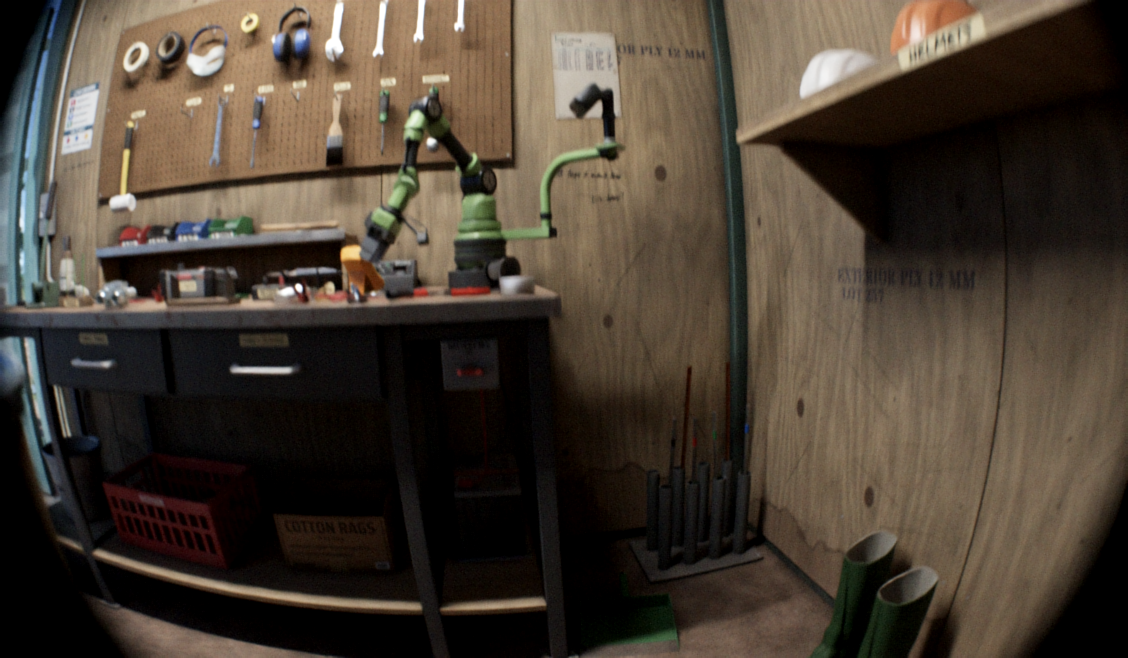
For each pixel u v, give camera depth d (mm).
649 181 1710
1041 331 608
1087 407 492
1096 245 488
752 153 1636
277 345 952
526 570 1222
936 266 877
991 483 686
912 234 945
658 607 1287
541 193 1377
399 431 1009
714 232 1749
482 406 1127
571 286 1675
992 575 624
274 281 1520
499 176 1633
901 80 573
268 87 1479
